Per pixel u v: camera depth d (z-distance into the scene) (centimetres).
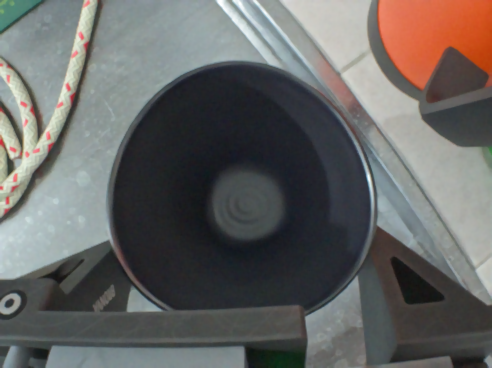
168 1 25.0
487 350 9.3
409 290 10.9
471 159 21.4
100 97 25.8
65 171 26.4
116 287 11.9
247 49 25.2
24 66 25.7
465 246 22.0
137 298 27.1
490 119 9.5
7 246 27.1
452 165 21.5
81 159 26.3
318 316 26.9
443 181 21.6
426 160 21.5
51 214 26.7
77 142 26.2
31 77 25.8
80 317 7.4
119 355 7.0
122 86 25.7
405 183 21.7
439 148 21.4
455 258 22.1
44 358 7.8
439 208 21.8
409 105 21.3
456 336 8.6
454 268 22.2
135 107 25.8
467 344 8.9
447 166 21.5
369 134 21.5
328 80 21.3
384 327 9.8
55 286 8.3
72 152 26.2
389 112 21.3
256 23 23.8
